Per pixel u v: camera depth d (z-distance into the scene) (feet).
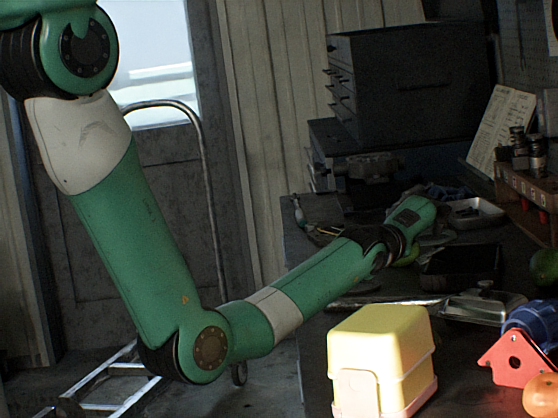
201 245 14.428
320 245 7.022
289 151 13.506
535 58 7.784
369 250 4.689
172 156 14.088
